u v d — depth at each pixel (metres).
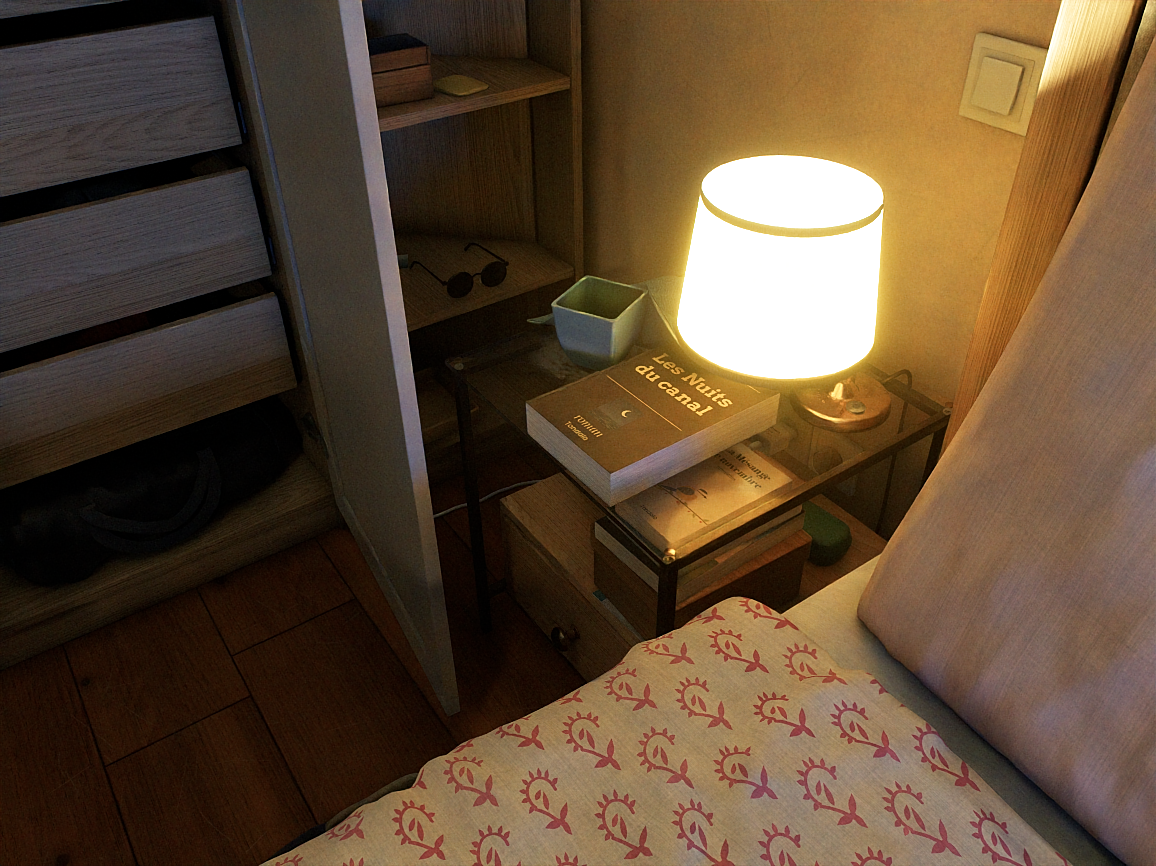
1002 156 0.985
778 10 1.161
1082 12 0.713
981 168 1.009
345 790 1.282
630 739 0.702
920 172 1.074
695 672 0.747
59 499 1.421
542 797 0.667
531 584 1.348
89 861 1.207
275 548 1.634
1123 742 0.589
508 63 1.562
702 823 0.634
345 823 0.690
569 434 1.006
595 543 1.156
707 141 1.350
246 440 1.587
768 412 1.069
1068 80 0.740
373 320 0.979
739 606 0.807
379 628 1.507
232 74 1.259
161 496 1.492
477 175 1.725
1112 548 0.589
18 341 1.241
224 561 1.586
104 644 1.487
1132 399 0.590
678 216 1.465
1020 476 0.654
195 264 1.326
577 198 1.625
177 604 1.552
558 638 1.249
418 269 1.699
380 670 1.441
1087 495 0.607
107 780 1.298
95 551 1.453
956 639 0.694
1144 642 0.572
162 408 1.403
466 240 1.789
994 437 0.682
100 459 1.480
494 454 1.828
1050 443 0.635
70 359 1.291
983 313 0.879
